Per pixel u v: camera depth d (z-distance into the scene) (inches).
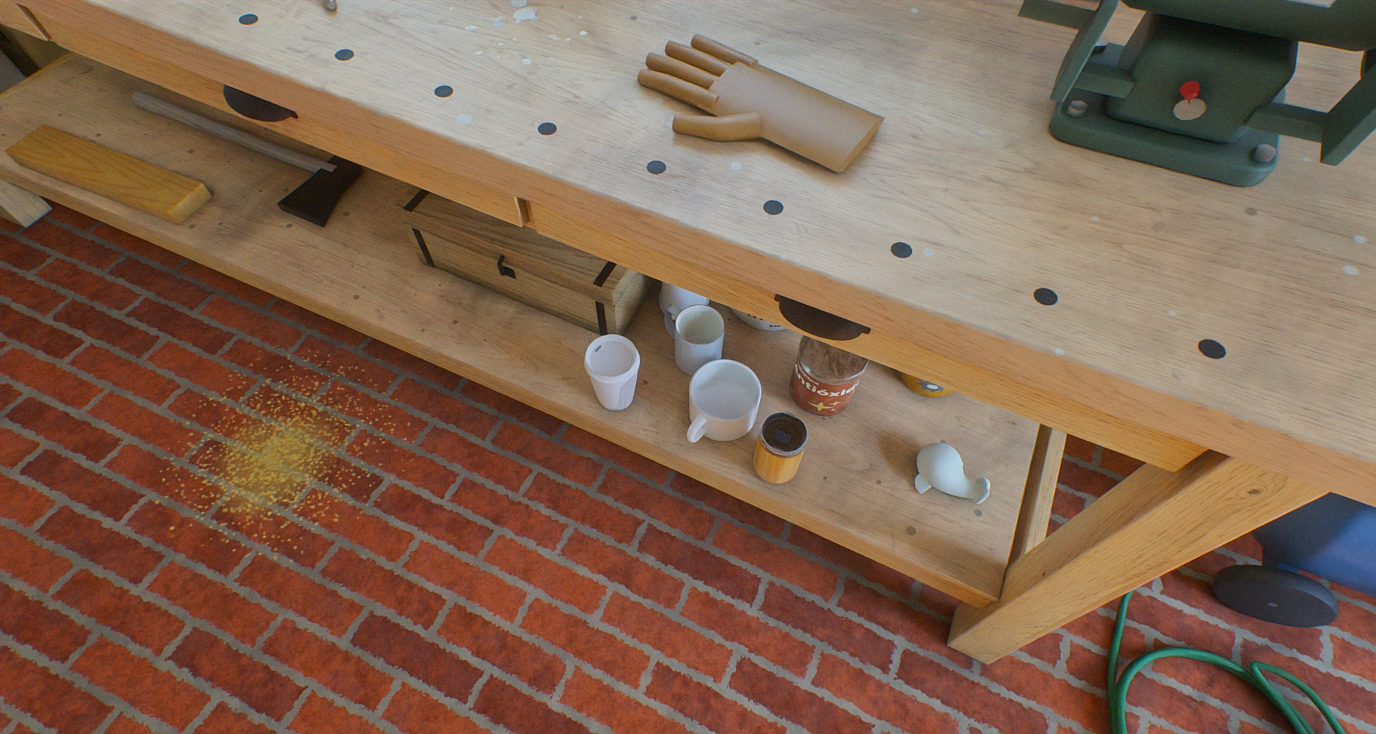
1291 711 48.55
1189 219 26.10
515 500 56.77
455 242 52.20
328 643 51.24
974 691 49.78
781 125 27.86
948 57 31.11
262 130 65.03
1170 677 50.55
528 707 49.01
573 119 28.98
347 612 52.32
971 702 49.43
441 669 50.28
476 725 48.48
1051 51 31.25
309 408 61.15
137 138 64.14
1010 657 50.97
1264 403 22.14
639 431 49.28
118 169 60.02
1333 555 45.86
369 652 50.90
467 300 55.27
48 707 49.44
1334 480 22.30
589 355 46.59
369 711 48.98
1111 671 50.24
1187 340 23.34
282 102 31.63
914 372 30.29
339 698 49.41
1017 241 25.58
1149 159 27.34
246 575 53.78
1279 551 48.56
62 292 67.39
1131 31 31.89
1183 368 22.78
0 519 56.16
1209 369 22.77
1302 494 25.77
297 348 64.36
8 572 54.08
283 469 58.18
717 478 49.13
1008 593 42.51
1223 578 50.92
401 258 57.45
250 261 57.09
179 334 65.07
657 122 28.94
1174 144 26.88
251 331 65.30
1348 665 51.25
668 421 49.71
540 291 52.25
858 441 48.98
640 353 52.75
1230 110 25.63
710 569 53.91
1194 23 25.54
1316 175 27.20
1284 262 25.04
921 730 48.49
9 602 52.98
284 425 60.29
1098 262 25.06
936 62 30.94
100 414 60.82
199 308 66.59
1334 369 22.79
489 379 53.54
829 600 52.80
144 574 53.89
